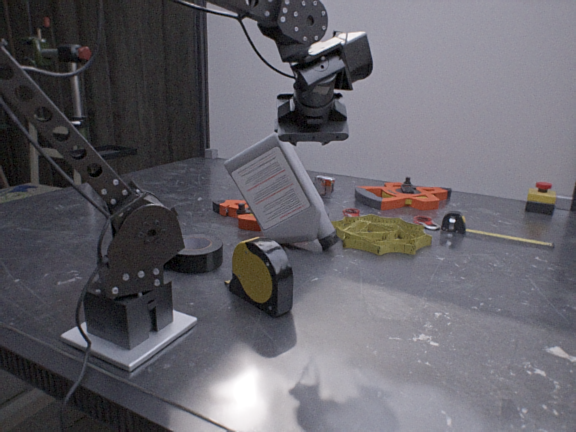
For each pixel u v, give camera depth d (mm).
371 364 586
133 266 571
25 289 751
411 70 1430
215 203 1167
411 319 695
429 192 1333
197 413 496
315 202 914
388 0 1408
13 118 467
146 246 572
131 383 540
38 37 1919
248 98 1741
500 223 1157
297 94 678
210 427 480
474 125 1384
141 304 586
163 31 2264
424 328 672
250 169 926
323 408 507
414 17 1385
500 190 1398
